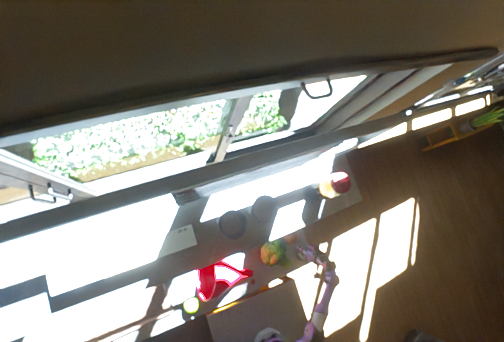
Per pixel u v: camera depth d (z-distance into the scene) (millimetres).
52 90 218
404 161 2786
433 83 906
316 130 1475
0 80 183
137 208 495
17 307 471
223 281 967
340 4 246
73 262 525
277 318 1141
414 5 289
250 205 683
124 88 258
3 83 187
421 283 2420
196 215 634
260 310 1129
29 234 304
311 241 2195
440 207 2774
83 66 205
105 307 957
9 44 158
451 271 2578
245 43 259
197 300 1046
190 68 268
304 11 240
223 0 194
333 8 249
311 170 768
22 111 228
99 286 528
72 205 324
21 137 247
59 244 525
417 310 2323
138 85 262
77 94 237
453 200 2871
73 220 321
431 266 2514
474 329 2469
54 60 187
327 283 885
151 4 174
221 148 1024
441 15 334
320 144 469
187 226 574
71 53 187
